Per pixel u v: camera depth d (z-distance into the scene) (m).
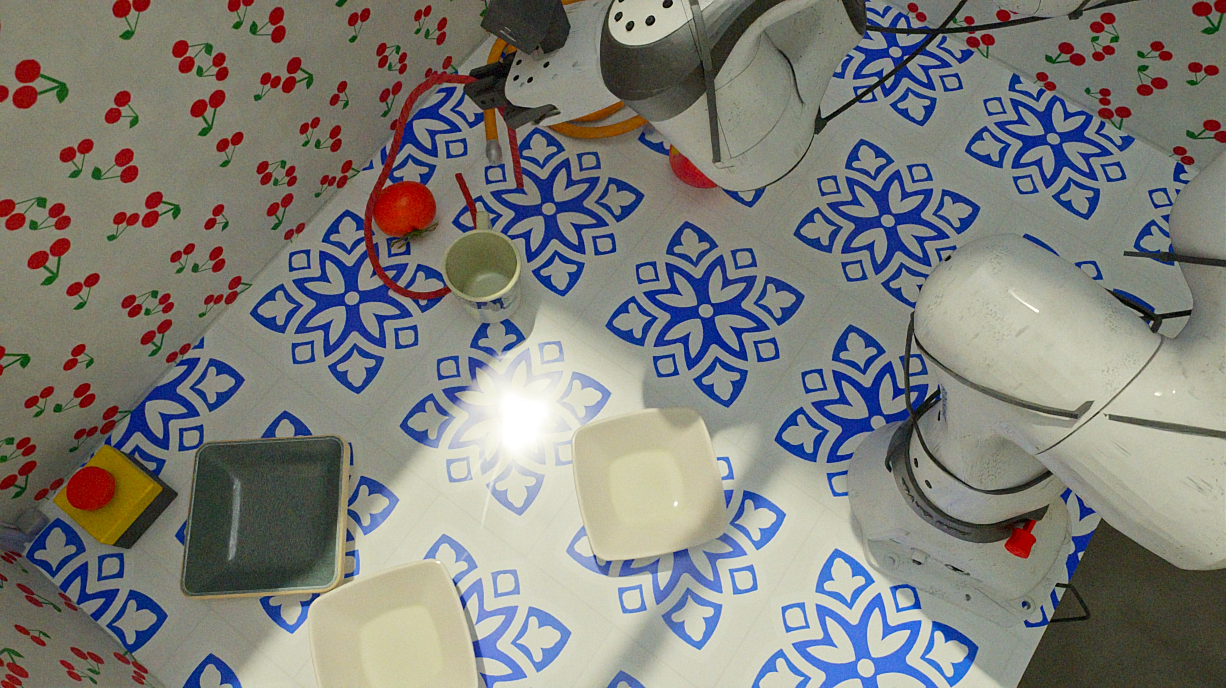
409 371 0.904
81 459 0.860
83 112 0.634
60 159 0.640
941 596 0.816
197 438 0.876
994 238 0.553
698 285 0.942
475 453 0.872
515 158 0.899
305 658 0.800
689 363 0.909
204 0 0.669
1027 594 0.816
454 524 0.846
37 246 0.668
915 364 0.910
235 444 0.836
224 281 0.894
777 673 0.798
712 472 0.825
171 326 0.862
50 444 0.809
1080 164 1.002
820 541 0.843
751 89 0.539
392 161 0.873
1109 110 1.008
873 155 1.005
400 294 0.931
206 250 0.842
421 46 0.953
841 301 0.936
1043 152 1.008
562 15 0.699
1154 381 0.496
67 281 0.714
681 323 0.926
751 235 0.965
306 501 0.846
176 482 0.859
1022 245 0.542
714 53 0.503
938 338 0.555
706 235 0.965
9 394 0.729
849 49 0.598
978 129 1.019
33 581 0.790
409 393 0.895
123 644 0.803
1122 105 0.991
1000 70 1.051
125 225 0.733
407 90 0.979
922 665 0.801
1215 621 1.550
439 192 0.983
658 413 0.844
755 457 0.873
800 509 0.854
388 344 0.915
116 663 0.755
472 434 0.880
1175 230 0.512
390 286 0.928
